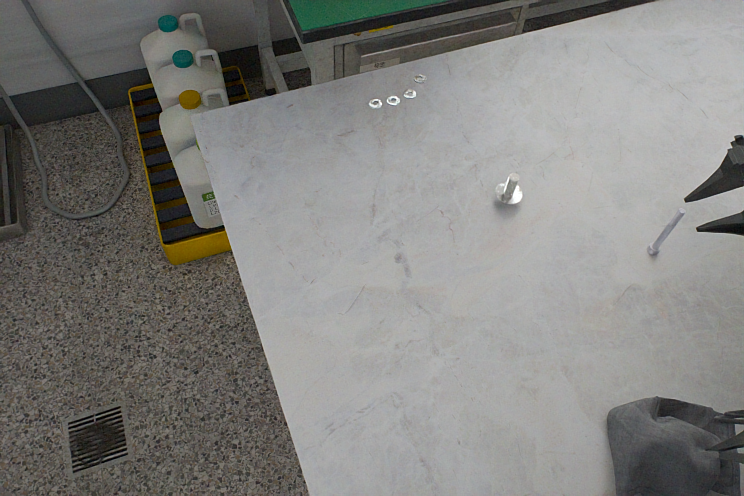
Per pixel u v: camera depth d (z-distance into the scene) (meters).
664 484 0.725
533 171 1.008
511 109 1.081
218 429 1.533
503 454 0.766
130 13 1.847
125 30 1.885
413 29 1.291
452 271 0.903
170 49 1.791
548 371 0.825
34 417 1.534
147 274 1.758
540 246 0.931
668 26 1.215
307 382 0.806
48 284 1.731
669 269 0.917
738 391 0.819
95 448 1.503
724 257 0.931
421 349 0.836
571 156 1.028
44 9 1.749
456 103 1.085
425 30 1.303
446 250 0.922
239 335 1.668
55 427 1.523
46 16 1.767
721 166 0.844
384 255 0.914
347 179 0.987
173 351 1.637
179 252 1.729
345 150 1.019
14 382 1.579
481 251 0.923
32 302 1.700
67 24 1.808
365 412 0.788
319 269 0.897
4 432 1.512
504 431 0.781
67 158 1.971
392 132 1.043
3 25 1.746
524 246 0.930
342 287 0.883
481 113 1.074
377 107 1.070
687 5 1.252
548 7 2.152
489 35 1.331
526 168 1.011
